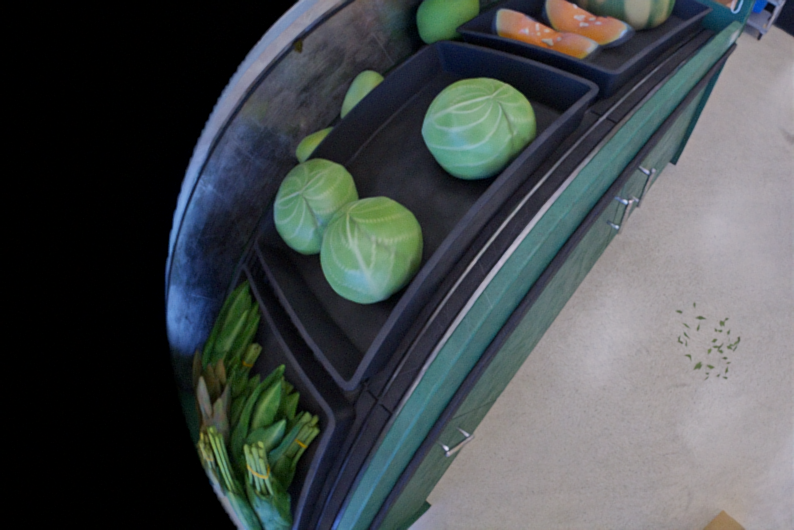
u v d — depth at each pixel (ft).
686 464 3.270
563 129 1.355
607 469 3.262
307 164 1.034
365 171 1.473
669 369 3.523
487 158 1.193
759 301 3.715
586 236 2.119
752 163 4.210
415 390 1.007
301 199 0.994
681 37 1.732
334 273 0.950
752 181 4.127
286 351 0.981
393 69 1.723
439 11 1.345
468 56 1.450
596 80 1.446
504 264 1.112
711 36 1.895
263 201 1.407
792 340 3.604
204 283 1.023
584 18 1.615
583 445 3.325
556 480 3.225
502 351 1.974
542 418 3.387
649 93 1.673
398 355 1.271
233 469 0.582
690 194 4.027
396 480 1.137
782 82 4.875
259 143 1.088
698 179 4.089
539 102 1.553
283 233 1.026
